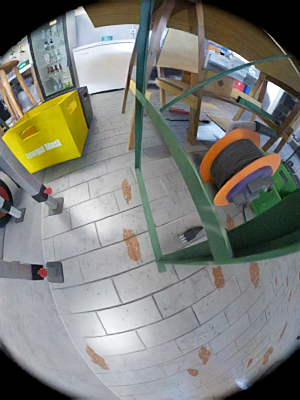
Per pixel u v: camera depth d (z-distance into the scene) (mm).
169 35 122
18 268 147
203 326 247
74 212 415
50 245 346
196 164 560
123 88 1389
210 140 689
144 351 202
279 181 485
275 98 1107
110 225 403
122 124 716
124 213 426
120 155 562
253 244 57
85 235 380
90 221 404
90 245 366
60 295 269
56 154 472
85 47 508
